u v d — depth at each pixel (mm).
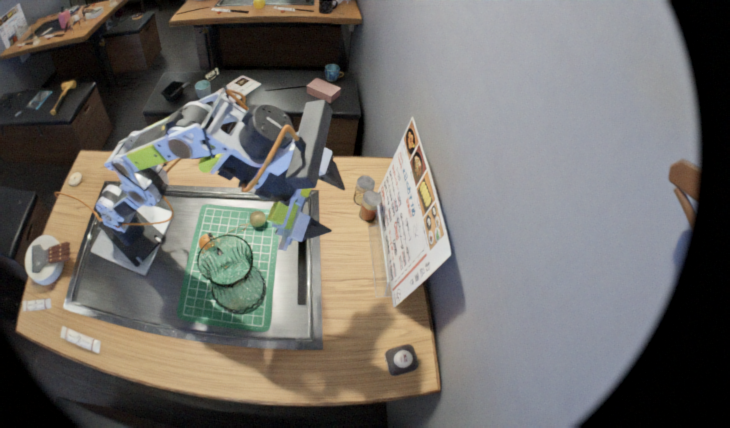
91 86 1764
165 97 1645
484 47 558
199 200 951
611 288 234
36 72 2255
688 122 150
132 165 519
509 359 397
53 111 1533
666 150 181
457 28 669
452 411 530
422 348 674
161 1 3868
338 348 673
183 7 1949
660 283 164
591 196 294
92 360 546
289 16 1846
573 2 301
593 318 250
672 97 169
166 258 806
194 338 651
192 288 755
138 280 747
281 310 745
